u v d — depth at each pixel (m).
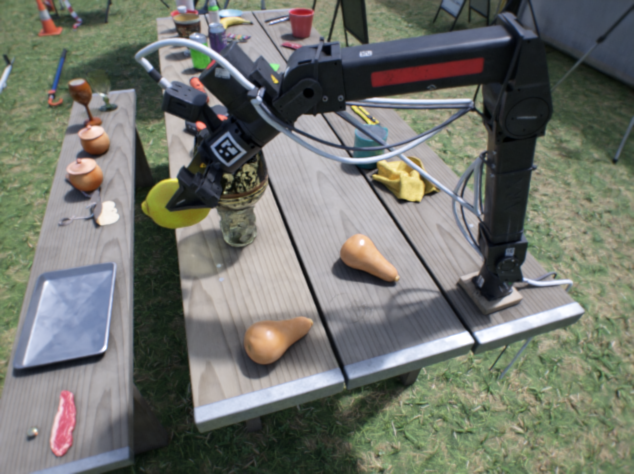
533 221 2.027
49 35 3.866
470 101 0.529
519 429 1.276
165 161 2.334
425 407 1.335
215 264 0.781
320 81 0.442
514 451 1.238
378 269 0.739
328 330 0.691
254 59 1.538
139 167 2.066
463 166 2.367
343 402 1.342
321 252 0.810
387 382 1.396
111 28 4.002
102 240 1.228
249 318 0.694
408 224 0.877
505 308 0.721
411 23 4.297
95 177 1.341
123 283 1.110
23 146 2.425
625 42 3.215
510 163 0.515
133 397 0.980
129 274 1.136
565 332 1.556
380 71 0.436
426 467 1.202
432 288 0.750
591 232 1.960
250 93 0.442
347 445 1.244
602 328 1.572
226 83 0.446
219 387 0.604
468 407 1.337
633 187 2.264
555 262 1.825
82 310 1.036
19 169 2.252
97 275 1.122
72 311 1.033
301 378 0.617
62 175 1.464
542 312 0.715
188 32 1.477
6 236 1.865
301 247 0.819
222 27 1.472
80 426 0.833
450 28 4.225
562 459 1.222
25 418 0.840
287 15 1.896
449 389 1.381
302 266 0.804
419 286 0.753
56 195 1.380
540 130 0.462
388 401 1.347
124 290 1.093
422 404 1.342
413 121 2.746
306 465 1.192
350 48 0.456
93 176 1.334
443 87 0.447
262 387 0.606
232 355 0.642
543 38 3.970
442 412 1.324
